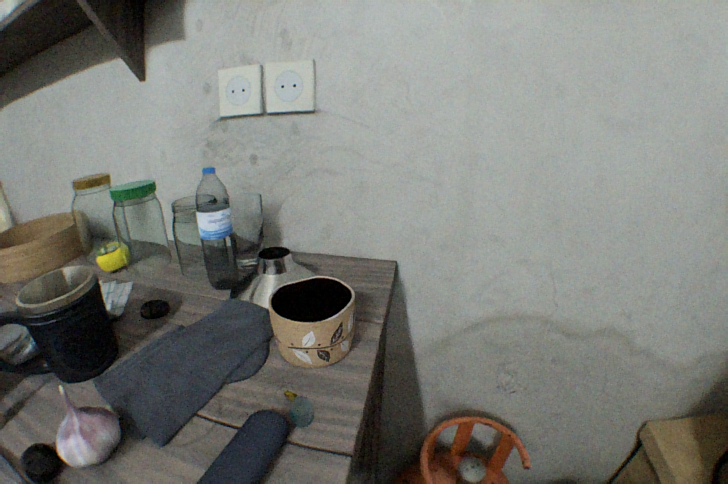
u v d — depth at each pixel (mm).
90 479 169
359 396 284
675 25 314
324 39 445
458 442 619
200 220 408
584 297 525
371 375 312
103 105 553
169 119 540
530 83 415
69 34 480
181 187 593
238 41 465
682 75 342
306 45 453
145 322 369
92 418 185
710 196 399
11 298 380
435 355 633
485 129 456
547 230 495
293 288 358
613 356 559
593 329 545
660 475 491
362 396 284
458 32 407
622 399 598
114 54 503
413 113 468
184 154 563
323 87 475
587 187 454
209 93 508
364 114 482
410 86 452
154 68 504
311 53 457
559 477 742
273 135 520
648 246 463
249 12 442
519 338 583
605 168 435
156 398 249
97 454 172
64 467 170
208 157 557
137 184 459
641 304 505
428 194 512
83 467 167
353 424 254
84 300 252
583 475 727
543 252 510
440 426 567
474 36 405
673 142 388
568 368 590
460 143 472
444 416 700
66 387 247
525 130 443
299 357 304
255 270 429
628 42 351
